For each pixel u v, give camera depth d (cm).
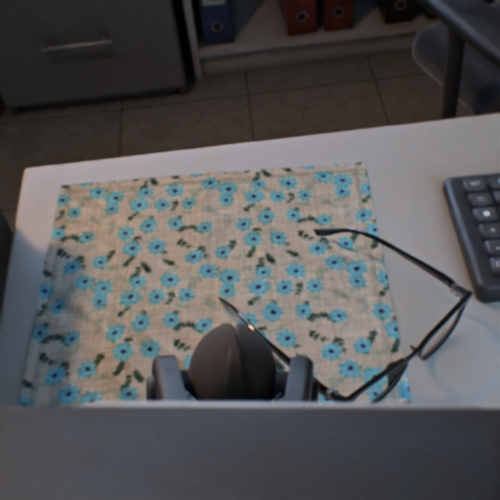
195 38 201.1
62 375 60.0
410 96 197.9
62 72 196.3
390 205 69.3
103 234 69.9
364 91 201.0
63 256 68.5
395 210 68.8
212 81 209.7
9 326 63.9
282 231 68.2
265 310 62.5
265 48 204.9
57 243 69.6
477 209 65.1
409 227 67.3
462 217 65.4
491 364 57.5
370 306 61.9
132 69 197.2
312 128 192.9
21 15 183.8
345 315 61.5
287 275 64.7
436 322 60.4
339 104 198.3
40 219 72.0
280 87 205.2
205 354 22.1
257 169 74.0
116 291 65.2
